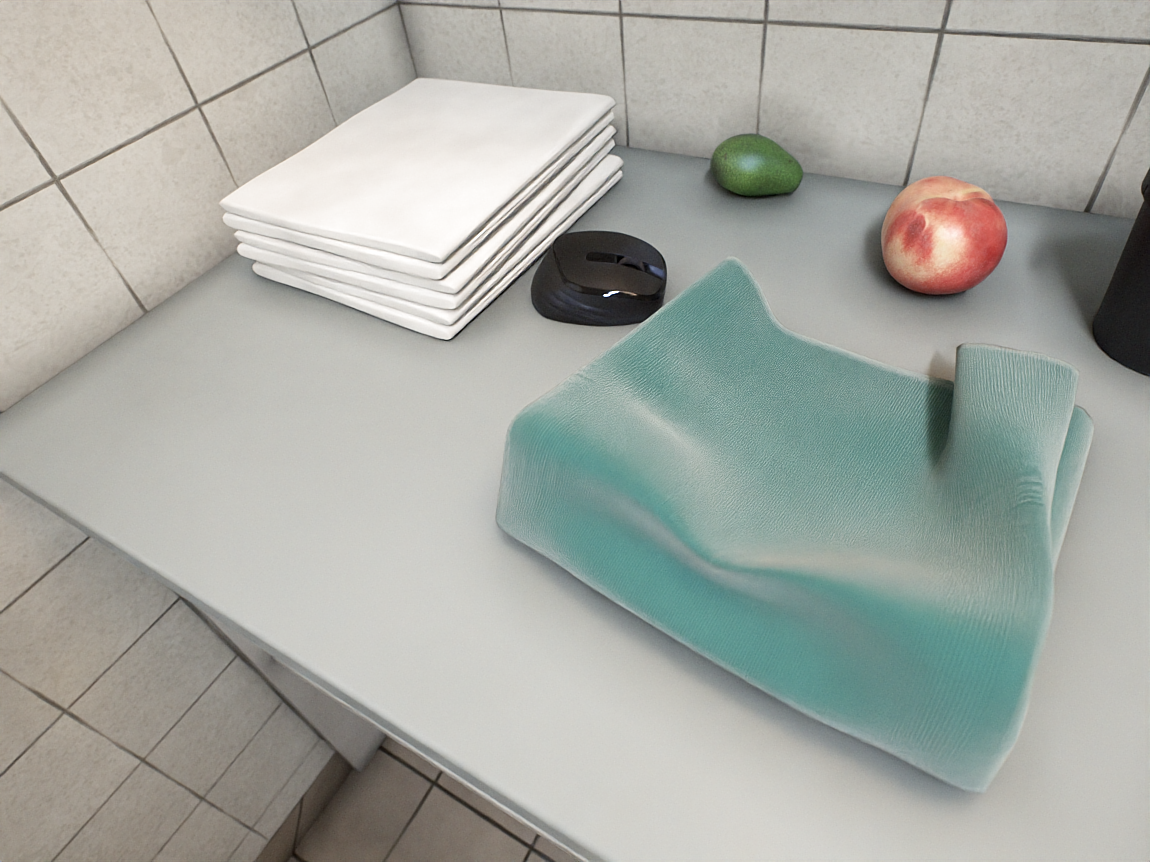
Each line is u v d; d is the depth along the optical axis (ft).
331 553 1.498
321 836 3.848
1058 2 1.750
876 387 1.614
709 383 1.602
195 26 2.132
